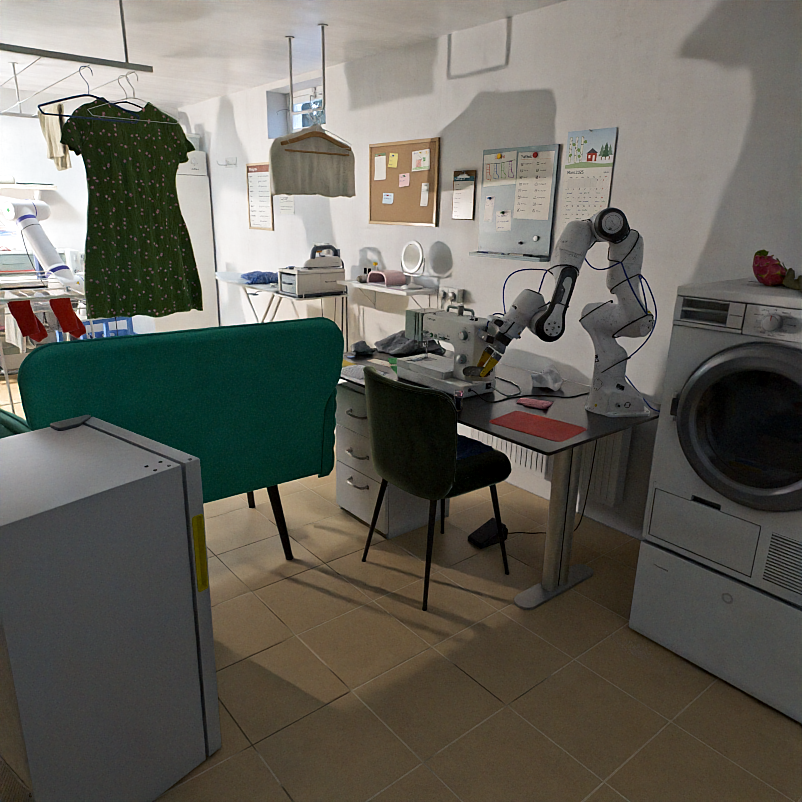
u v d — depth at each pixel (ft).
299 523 9.794
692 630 6.787
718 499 6.315
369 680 6.586
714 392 6.115
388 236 12.782
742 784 5.491
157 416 6.790
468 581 8.353
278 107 15.713
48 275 13.960
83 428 5.470
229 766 5.560
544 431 6.917
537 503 10.603
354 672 6.692
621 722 6.112
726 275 7.873
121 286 10.040
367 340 13.957
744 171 7.519
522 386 8.679
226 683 6.511
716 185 7.785
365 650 7.023
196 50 12.172
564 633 7.366
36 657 4.154
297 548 9.080
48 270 13.934
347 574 8.461
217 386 7.078
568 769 5.591
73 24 10.611
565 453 7.512
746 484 5.995
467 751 5.750
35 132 17.402
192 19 10.140
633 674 6.743
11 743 4.398
